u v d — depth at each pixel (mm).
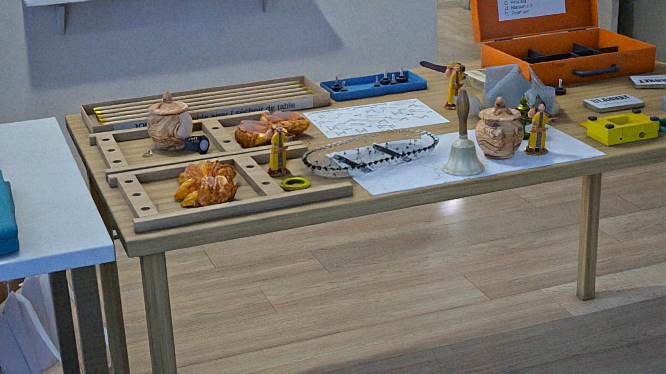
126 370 2650
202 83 3762
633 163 2078
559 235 3564
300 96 2439
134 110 2379
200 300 3209
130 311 3159
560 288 3196
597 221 3032
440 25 6668
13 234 1716
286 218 1843
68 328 2556
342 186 1899
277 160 2011
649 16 5295
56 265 1721
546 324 2990
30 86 3551
